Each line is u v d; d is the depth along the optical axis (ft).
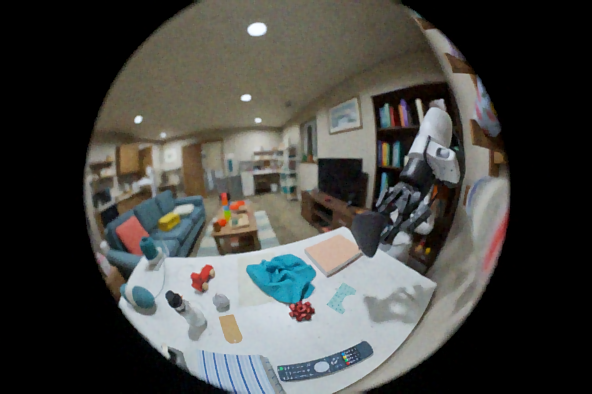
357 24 0.875
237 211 5.469
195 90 3.506
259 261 1.405
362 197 5.006
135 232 1.399
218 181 8.590
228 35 1.203
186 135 9.853
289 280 1.064
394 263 1.101
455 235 0.701
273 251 1.623
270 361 0.232
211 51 1.609
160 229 2.883
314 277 1.161
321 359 0.240
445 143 0.358
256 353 0.288
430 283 0.539
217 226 3.620
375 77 2.899
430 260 1.590
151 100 1.964
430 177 0.440
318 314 0.705
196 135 10.458
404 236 1.375
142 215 2.206
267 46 2.194
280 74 4.117
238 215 5.131
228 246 4.328
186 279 0.823
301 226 6.936
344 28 1.198
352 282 1.014
